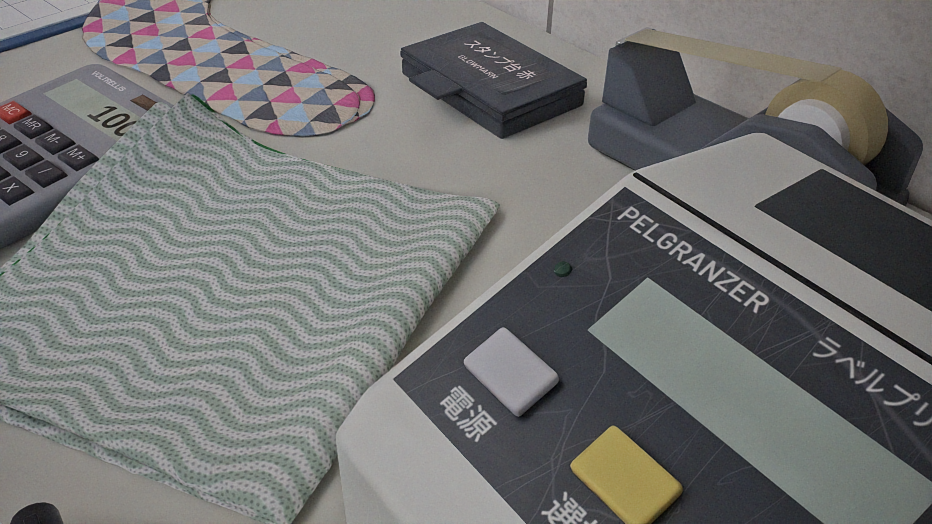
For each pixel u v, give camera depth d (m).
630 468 0.208
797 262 0.241
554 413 0.227
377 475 0.237
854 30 0.423
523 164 0.453
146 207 0.407
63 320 0.350
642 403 0.223
